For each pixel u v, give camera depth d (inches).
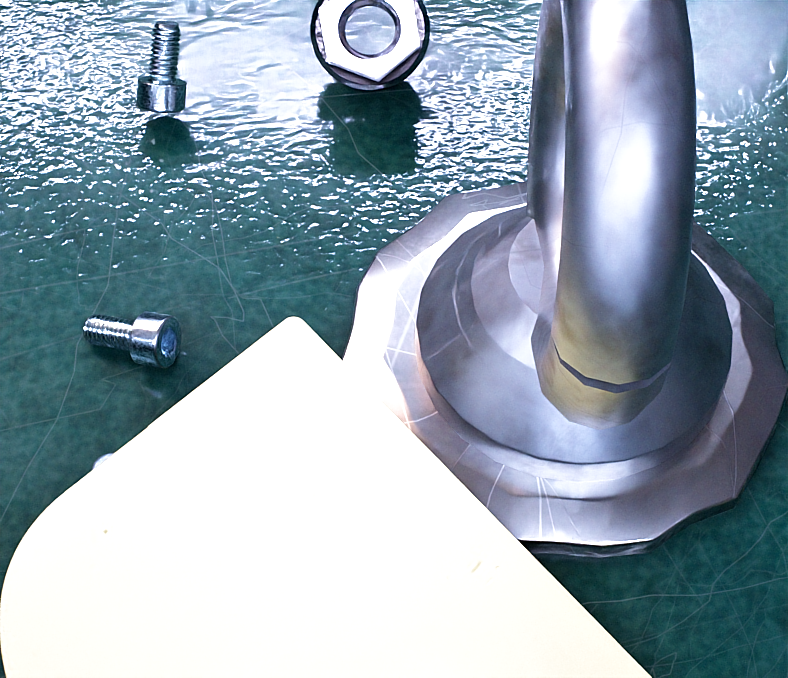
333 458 14.53
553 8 13.93
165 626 13.88
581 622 14.20
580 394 13.10
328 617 14.03
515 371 14.55
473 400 14.75
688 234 12.45
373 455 14.57
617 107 12.23
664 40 12.38
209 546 14.16
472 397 14.76
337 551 14.24
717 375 15.01
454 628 14.09
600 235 12.31
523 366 14.52
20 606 13.84
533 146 14.96
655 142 12.20
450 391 14.87
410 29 16.58
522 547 14.39
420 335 15.17
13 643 13.73
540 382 14.01
